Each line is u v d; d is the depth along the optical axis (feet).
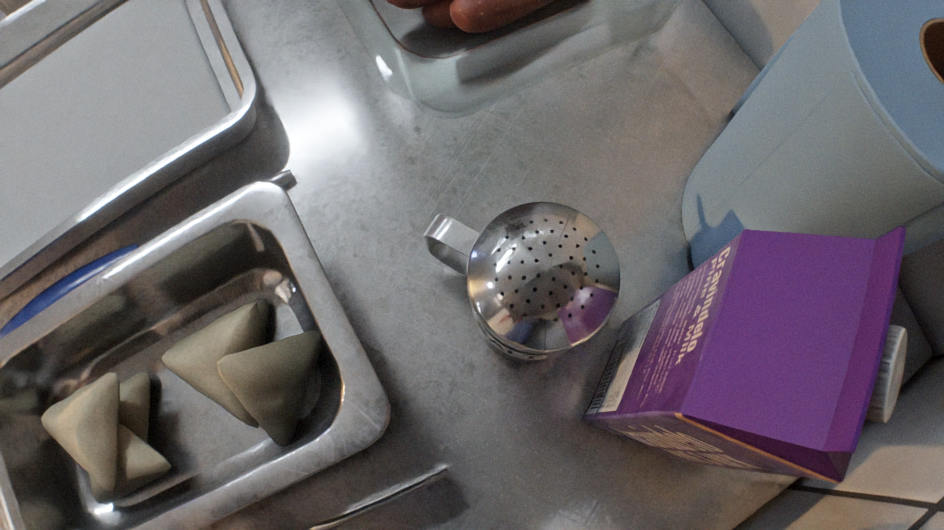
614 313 1.234
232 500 0.929
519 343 0.937
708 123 1.356
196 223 1.064
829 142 0.703
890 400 0.499
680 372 0.662
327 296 1.027
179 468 1.132
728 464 0.821
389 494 1.135
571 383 1.195
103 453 0.982
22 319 1.148
